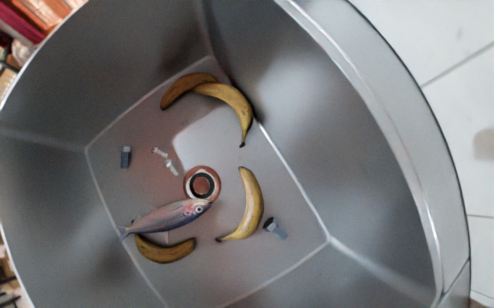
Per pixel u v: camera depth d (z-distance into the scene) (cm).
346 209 22.2
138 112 37.2
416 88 11.1
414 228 10.9
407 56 10.5
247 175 33.5
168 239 31.4
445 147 10.5
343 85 11.8
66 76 18.8
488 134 5.8
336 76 11.9
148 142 36.4
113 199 34.8
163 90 37.9
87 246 23.7
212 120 37.1
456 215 9.8
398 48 10.8
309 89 16.1
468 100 6.8
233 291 32.9
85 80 22.6
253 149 36.5
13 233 10.2
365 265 21.7
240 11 17.1
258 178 35.9
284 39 14.5
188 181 35.5
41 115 19.3
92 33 16.9
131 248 33.5
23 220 13.0
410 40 9.3
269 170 36.1
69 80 19.9
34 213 15.6
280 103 23.6
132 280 28.8
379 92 10.9
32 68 12.5
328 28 11.4
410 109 10.8
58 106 21.5
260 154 36.4
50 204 19.8
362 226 20.0
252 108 36.4
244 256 34.0
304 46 12.9
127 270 29.5
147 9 20.0
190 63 37.9
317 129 19.0
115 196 34.9
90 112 29.2
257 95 29.5
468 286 8.5
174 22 25.5
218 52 33.8
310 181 29.7
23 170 16.0
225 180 35.8
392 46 11.3
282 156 36.1
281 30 13.9
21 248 10.6
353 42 11.4
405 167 10.2
